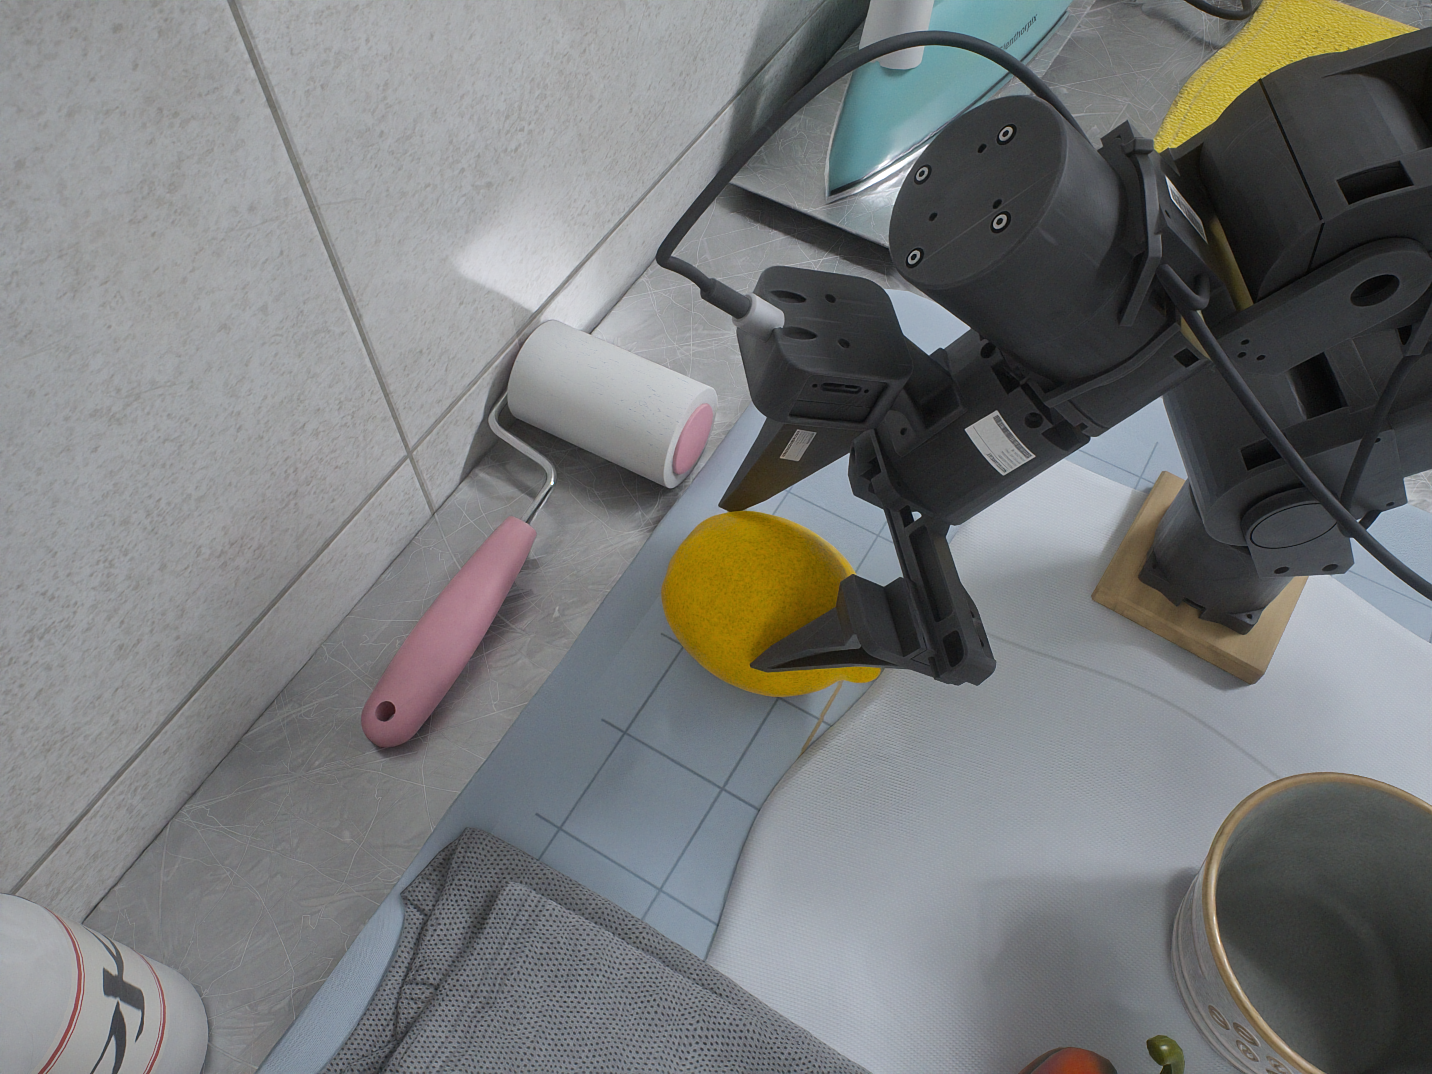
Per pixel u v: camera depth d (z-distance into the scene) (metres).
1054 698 0.509
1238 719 0.504
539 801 0.484
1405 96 0.321
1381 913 0.441
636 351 0.641
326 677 0.535
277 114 0.376
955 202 0.328
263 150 0.378
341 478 0.502
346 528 0.523
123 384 0.370
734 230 0.692
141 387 0.377
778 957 0.449
